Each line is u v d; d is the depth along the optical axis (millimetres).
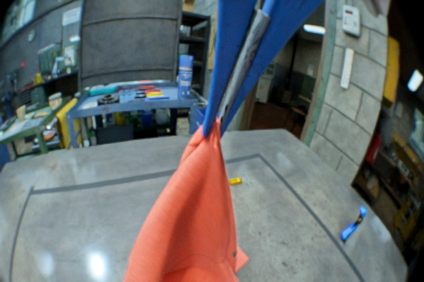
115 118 1193
